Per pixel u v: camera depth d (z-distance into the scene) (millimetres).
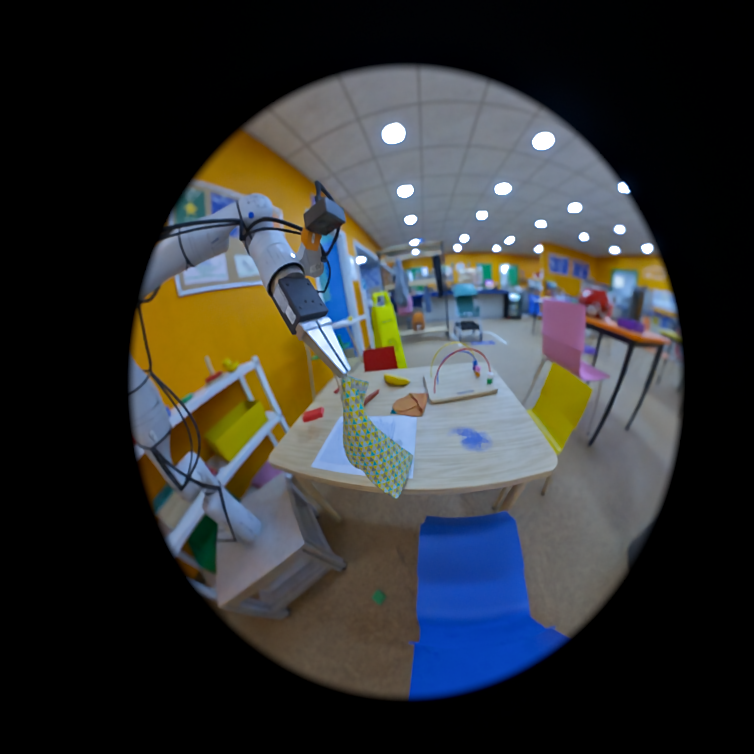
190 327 381
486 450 344
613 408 773
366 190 1638
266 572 207
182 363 350
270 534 304
